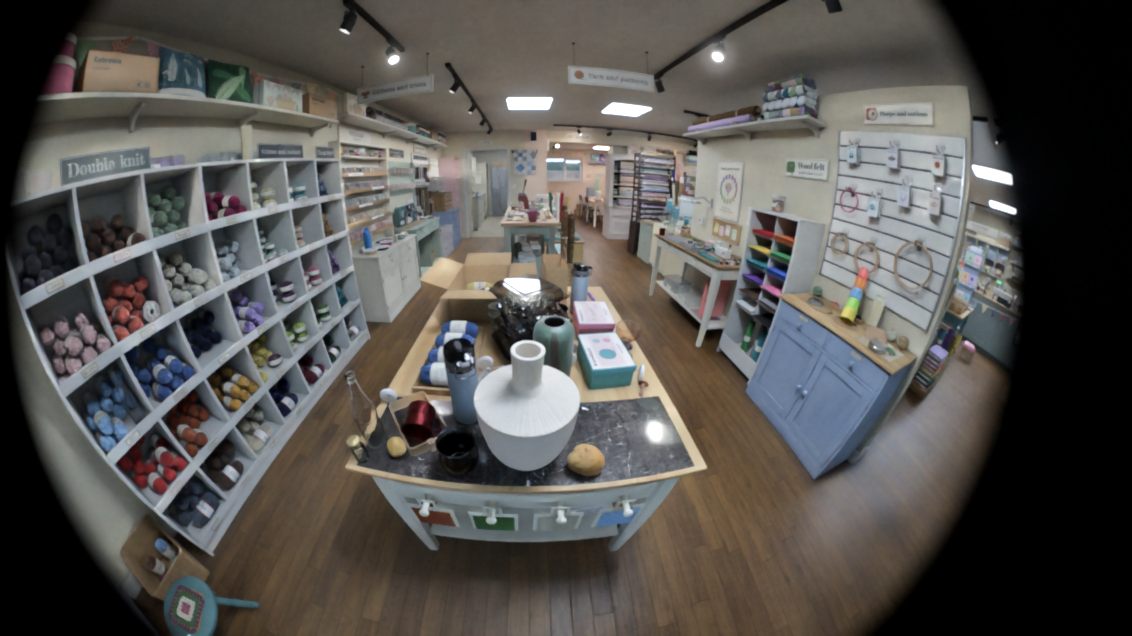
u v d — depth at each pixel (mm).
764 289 1617
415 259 3536
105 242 360
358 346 2288
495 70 2266
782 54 1025
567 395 543
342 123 2312
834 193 1089
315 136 1948
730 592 476
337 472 1143
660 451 582
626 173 6337
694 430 1392
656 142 5783
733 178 2202
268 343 1418
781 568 460
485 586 698
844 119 862
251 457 965
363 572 673
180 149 752
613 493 538
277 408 1221
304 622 369
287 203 1391
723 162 2322
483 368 940
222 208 1038
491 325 1240
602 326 1069
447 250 5124
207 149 937
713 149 2464
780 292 1484
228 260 994
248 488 840
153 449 470
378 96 1875
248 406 1003
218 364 862
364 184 2735
